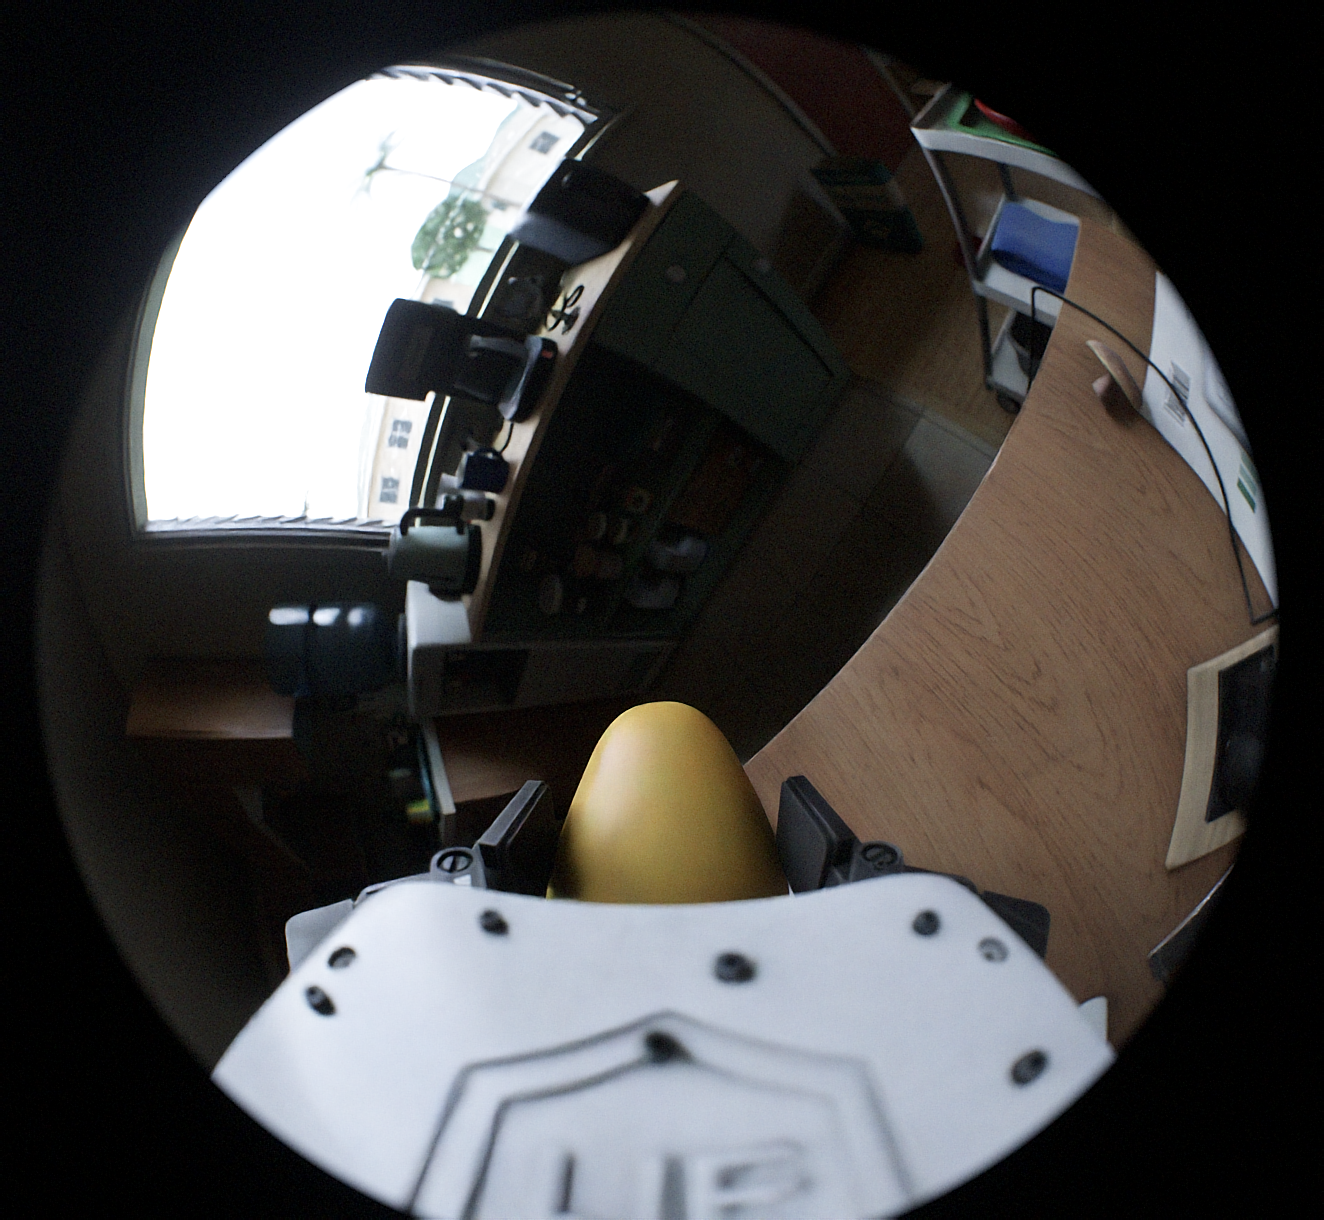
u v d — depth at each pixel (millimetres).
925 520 725
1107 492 81
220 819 557
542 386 530
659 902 78
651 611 1344
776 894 88
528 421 586
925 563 736
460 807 885
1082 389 73
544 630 965
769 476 1017
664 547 1097
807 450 969
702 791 100
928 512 717
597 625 1107
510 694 1051
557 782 1087
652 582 1241
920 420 689
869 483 834
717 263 432
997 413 513
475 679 1089
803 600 1013
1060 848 98
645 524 938
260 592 618
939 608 186
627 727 120
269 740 605
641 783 101
